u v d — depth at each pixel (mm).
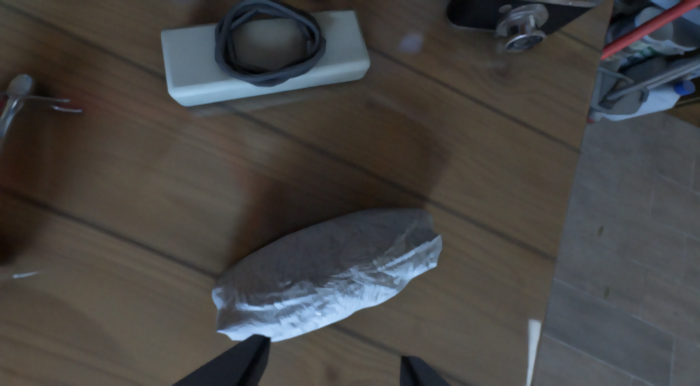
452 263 263
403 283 197
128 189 234
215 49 225
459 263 264
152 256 227
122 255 224
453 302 256
